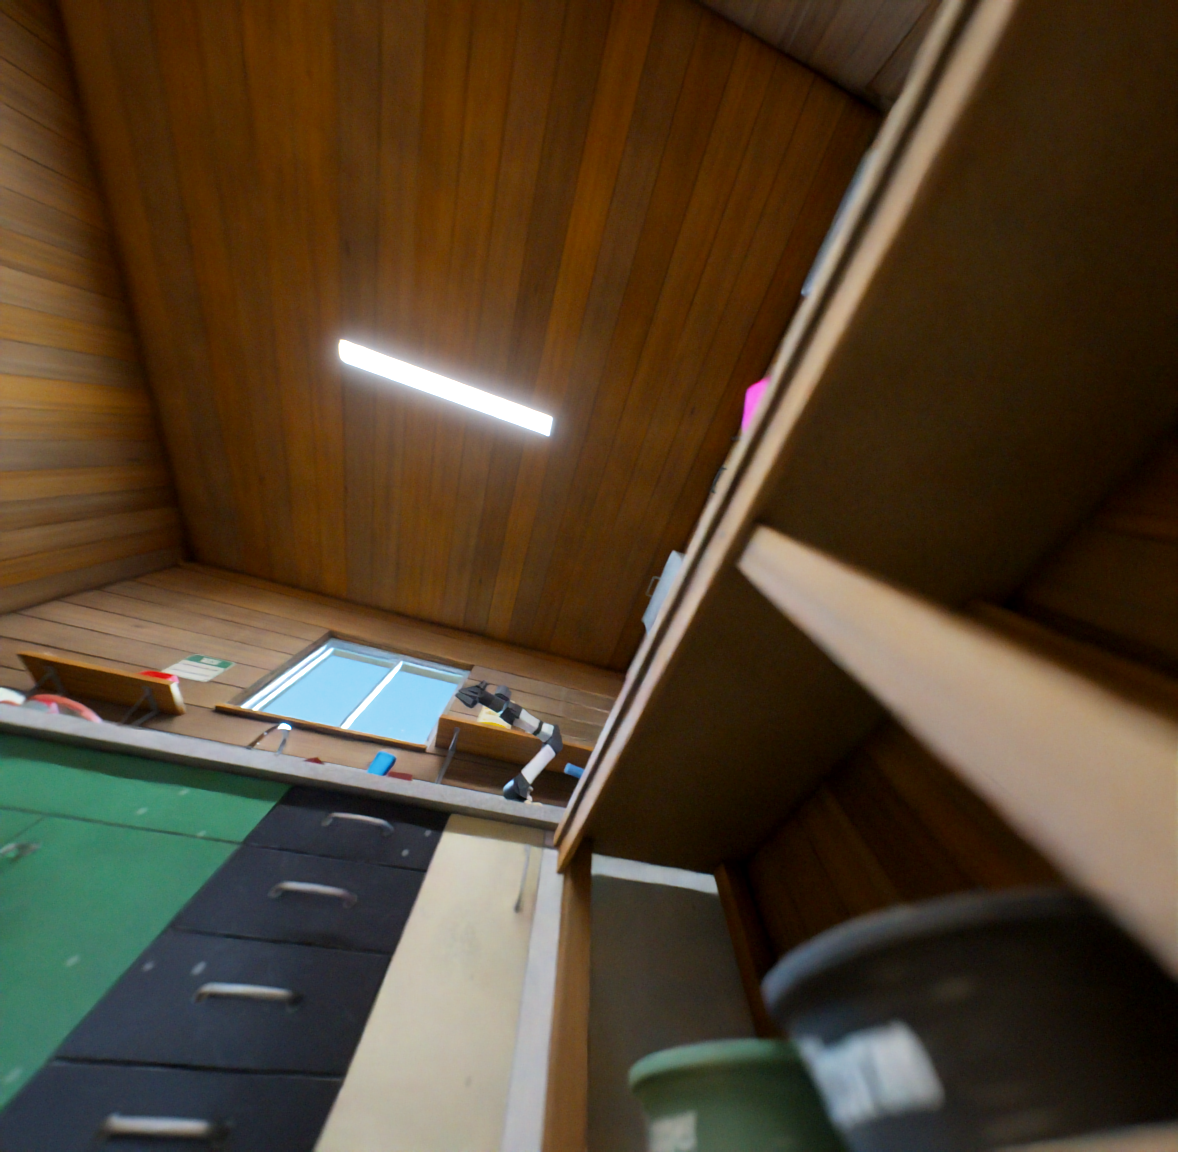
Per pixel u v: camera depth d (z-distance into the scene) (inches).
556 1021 23.67
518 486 80.51
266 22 49.81
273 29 50.10
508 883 32.97
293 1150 19.06
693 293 64.28
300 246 60.99
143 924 24.09
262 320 65.84
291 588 91.69
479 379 70.50
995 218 13.85
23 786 28.19
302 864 29.47
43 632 60.21
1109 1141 6.35
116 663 59.56
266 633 75.75
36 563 62.69
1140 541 17.73
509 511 83.29
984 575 21.30
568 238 60.67
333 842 31.45
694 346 68.09
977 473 18.46
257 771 33.72
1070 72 12.12
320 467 78.32
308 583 92.03
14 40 46.88
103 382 64.28
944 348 15.86
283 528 84.94
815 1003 9.96
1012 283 14.79
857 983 9.22
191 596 78.14
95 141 55.08
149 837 27.94
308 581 91.75
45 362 57.18
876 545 20.34
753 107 53.77
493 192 57.97
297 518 83.79
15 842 25.48
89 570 70.01
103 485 68.36
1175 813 4.45
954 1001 8.05
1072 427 17.43
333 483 79.98
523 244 61.01
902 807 24.59
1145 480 18.16
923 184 11.65
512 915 30.97
